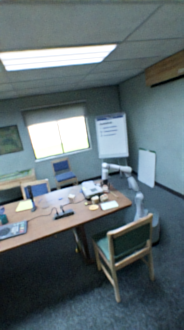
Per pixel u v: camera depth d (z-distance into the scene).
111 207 2.013
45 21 1.170
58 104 4.199
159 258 2.126
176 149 3.158
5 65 1.828
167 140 3.325
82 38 1.524
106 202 2.152
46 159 4.424
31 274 2.214
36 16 1.098
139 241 1.619
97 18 1.243
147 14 1.308
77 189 2.677
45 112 4.171
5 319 1.742
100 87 4.479
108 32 1.495
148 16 1.340
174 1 1.197
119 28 1.456
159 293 1.737
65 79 2.997
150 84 3.186
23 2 0.950
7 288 2.077
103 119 4.029
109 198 2.238
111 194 2.336
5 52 1.513
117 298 1.701
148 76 3.187
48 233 1.748
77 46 1.656
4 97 3.698
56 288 1.972
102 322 1.578
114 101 4.667
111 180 4.762
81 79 3.225
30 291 1.990
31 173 3.881
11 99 3.938
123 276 1.977
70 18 1.185
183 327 1.447
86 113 4.466
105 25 1.364
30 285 2.064
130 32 1.571
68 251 2.489
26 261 2.439
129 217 2.520
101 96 4.535
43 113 4.170
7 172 4.233
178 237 2.399
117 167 2.336
